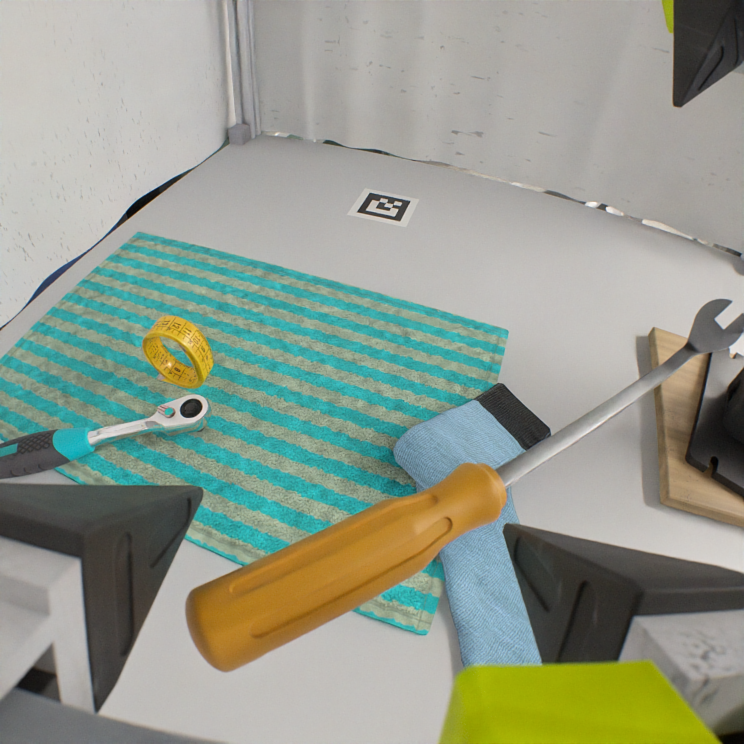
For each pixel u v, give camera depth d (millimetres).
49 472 338
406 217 606
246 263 519
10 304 445
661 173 604
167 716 235
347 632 279
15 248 441
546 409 406
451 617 287
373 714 245
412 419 389
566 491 352
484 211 631
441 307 490
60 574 52
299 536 317
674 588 58
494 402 394
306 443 369
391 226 589
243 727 235
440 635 279
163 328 355
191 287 488
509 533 112
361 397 402
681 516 336
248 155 720
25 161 417
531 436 376
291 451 363
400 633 279
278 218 591
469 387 414
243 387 402
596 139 606
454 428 352
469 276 528
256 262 520
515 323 480
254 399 394
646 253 594
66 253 513
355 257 541
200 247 537
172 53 557
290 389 404
